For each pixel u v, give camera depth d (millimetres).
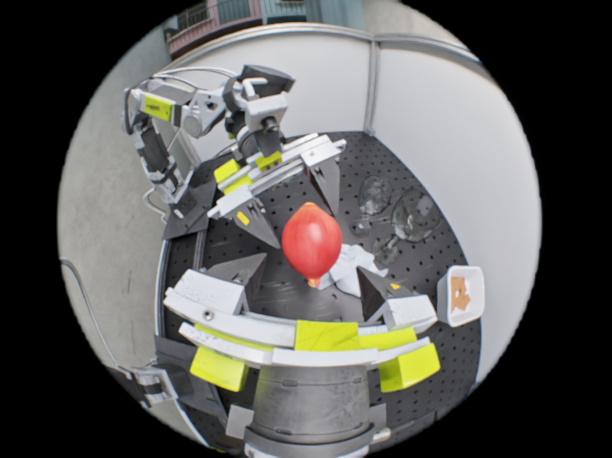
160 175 270
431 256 305
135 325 262
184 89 141
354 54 334
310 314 275
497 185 117
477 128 122
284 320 78
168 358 162
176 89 131
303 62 379
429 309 67
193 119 149
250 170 169
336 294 293
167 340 201
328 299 289
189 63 234
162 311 263
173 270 346
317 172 166
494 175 120
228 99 132
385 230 363
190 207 420
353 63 379
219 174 164
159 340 194
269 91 137
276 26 190
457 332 157
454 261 279
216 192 511
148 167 232
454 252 288
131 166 419
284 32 231
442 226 343
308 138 168
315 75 439
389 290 94
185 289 66
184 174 995
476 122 115
